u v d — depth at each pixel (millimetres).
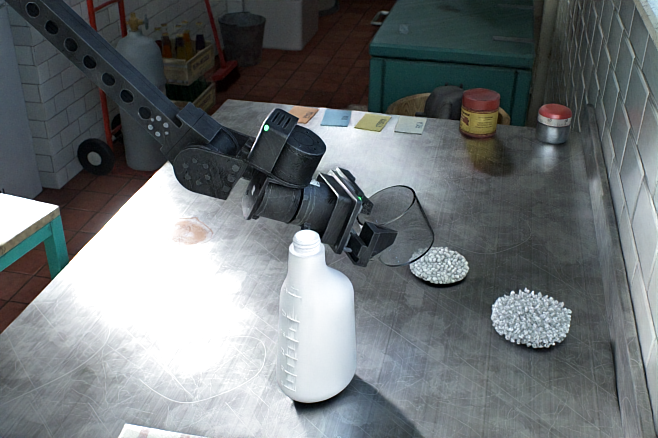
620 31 1230
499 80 2142
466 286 1023
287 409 819
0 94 2759
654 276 800
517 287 1021
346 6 5902
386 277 1040
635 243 917
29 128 2964
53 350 900
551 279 1038
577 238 1133
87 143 3240
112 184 3253
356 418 808
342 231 888
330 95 4199
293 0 4748
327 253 1092
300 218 889
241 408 820
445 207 1214
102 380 856
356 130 1482
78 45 834
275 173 851
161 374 866
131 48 3086
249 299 994
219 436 784
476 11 2494
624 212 1013
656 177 848
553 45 2743
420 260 1051
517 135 1467
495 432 791
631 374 783
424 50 2149
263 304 984
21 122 2906
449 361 889
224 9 4847
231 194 1247
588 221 1178
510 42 2193
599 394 841
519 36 2247
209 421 802
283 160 841
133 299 991
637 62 1055
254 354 898
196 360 887
